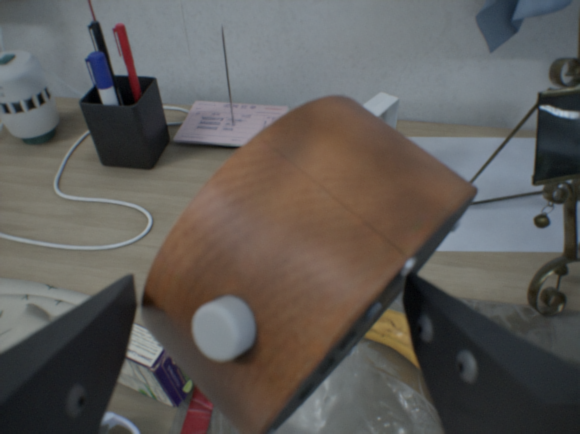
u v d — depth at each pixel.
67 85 0.682
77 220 0.534
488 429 0.086
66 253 0.498
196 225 0.108
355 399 0.376
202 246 0.107
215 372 0.111
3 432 0.071
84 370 0.095
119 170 0.600
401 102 0.678
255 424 0.108
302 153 0.110
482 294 0.448
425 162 0.119
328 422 0.363
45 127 0.629
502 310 0.435
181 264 0.110
